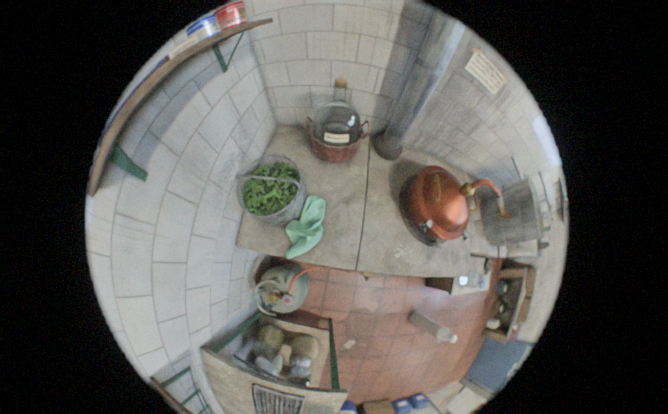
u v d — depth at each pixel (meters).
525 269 0.560
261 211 0.569
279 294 0.727
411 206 0.635
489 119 0.293
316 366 0.823
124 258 0.092
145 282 0.154
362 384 0.925
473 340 0.942
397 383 0.898
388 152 0.702
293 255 0.629
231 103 0.366
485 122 0.329
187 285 0.331
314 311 1.132
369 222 0.680
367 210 0.692
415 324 1.015
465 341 0.962
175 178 0.257
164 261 0.240
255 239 0.657
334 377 0.406
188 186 0.317
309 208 0.669
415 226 0.654
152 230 0.198
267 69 0.398
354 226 0.676
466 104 0.321
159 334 0.138
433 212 0.525
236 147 0.508
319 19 0.150
